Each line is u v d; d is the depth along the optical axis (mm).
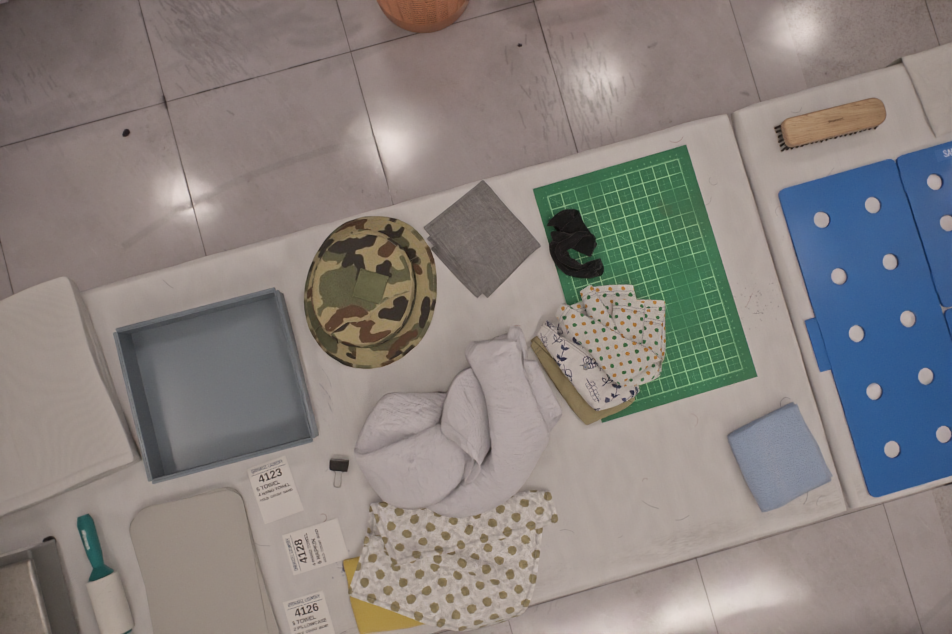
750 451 1216
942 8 2174
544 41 2161
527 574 1232
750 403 1260
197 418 1247
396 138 2142
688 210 1273
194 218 2125
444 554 1220
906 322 1269
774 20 2169
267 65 2151
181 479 1246
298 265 1268
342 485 1247
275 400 1250
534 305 1266
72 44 2151
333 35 2158
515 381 1139
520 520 1236
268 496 1243
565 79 2155
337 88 2149
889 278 1266
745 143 1286
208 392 1250
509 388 1136
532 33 2162
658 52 2161
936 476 1247
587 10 2167
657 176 1276
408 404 1182
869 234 1270
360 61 2154
